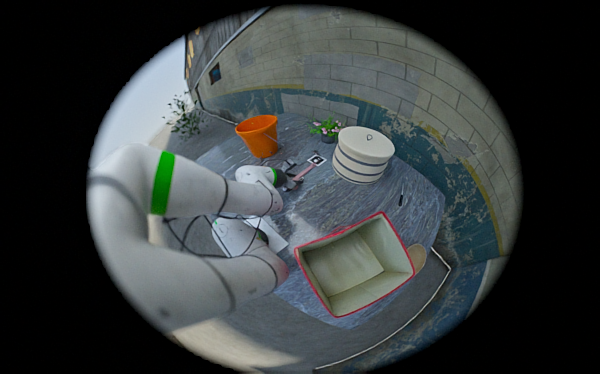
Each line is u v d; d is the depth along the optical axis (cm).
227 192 23.3
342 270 44.9
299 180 72.8
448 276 55.2
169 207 11.6
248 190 30.4
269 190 38.9
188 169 14.7
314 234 58.3
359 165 60.9
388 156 52.7
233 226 36.1
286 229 60.1
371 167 59.7
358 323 25.7
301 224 61.2
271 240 56.2
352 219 61.3
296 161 83.5
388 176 74.8
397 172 76.6
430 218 56.1
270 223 61.9
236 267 14.7
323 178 75.3
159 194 9.4
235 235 33.8
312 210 65.0
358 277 41.0
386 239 34.9
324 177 75.6
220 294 6.6
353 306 21.2
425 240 49.1
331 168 79.2
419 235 51.8
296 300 39.8
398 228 56.2
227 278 10.1
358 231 54.2
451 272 55.6
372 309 31.3
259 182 41.7
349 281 40.5
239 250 30.8
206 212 20.2
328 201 67.3
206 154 98.2
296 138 98.2
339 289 38.4
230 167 84.6
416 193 66.8
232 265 14.5
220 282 8.3
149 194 7.5
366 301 21.1
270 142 76.0
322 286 40.4
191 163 16.0
